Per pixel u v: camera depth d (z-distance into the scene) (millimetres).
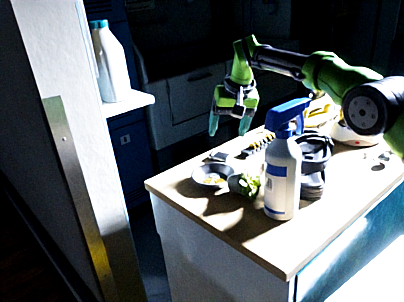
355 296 651
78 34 712
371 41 3374
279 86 2663
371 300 640
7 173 1821
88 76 754
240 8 2978
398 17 2863
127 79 870
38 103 733
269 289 623
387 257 730
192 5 2799
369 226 743
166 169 2183
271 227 656
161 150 2107
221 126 2392
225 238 656
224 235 655
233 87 728
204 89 2165
